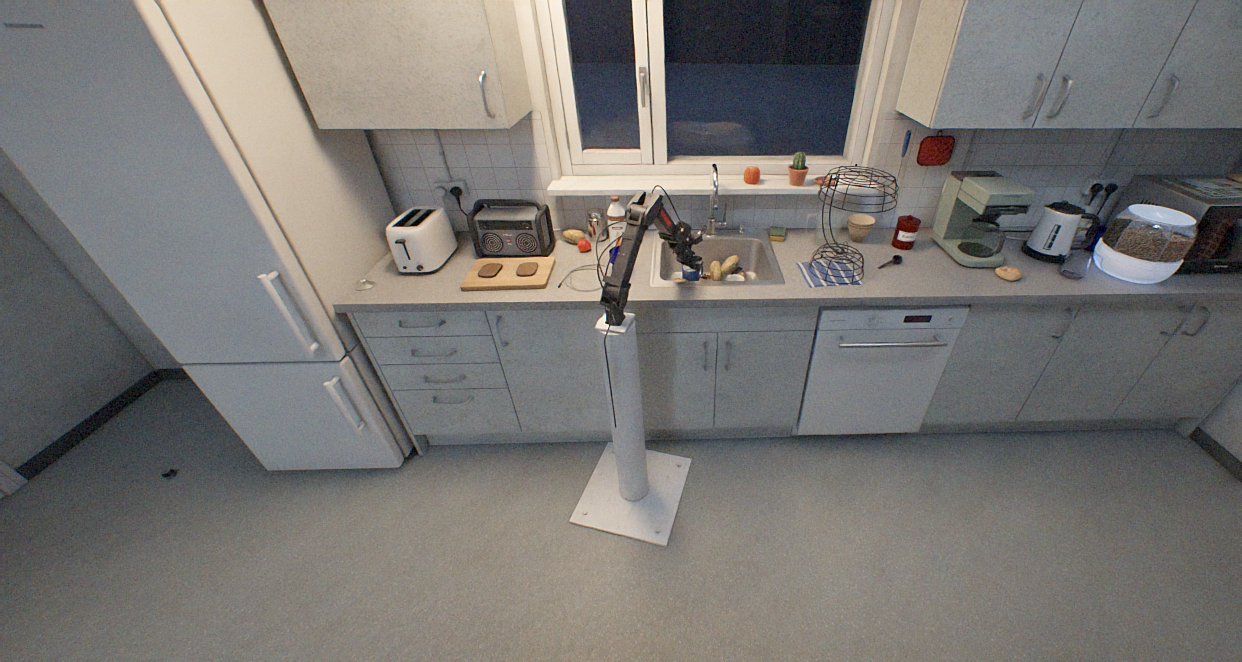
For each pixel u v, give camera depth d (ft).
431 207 6.325
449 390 6.492
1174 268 5.738
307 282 5.240
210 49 4.182
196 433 7.584
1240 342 6.502
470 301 5.538
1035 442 7.561
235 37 4.420
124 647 5.121
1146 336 6.377
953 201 6.442
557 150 6.718
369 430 6.430
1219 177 6.613
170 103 4.030
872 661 5.066
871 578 5.785
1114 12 4.882
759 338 6.158
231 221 4.654
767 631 5.296
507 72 5.313
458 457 7.234
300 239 5.147
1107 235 6.094
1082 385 6.880
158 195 4.480
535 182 6.767
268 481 6.857
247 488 6.758
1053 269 6.290
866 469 7.108
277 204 4.858
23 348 6.815
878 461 7.231
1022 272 6.216
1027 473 7.070
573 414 6.850
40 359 6.994
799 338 6.182
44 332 7.042
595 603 5.525
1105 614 5.468
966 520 6.432
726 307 5.694
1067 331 6.082
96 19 3.673
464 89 5.081
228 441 7.455
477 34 4.794
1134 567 5.920
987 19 4.878
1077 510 6.569
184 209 4.567
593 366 6.334
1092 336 6.343
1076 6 4.839
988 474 7.050
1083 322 6.197
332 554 5.980
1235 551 6.101
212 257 4.869
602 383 6.518
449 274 6.059
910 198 7.112
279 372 5.785
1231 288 5.916
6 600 5.503
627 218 4.875
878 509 6.559
